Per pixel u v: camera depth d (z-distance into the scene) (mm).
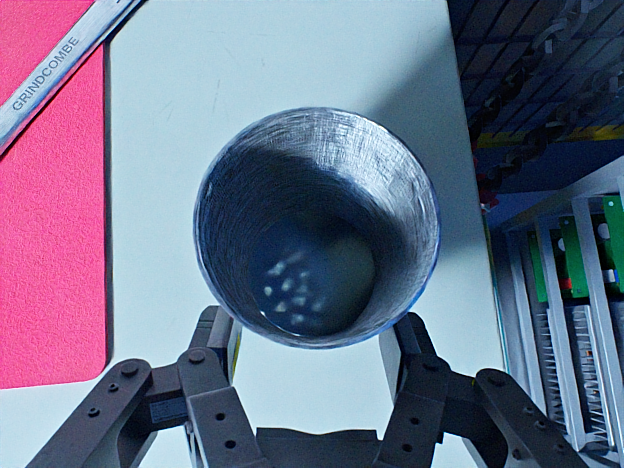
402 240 165
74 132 238
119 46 253
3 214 229
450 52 258
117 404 122
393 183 151
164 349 222
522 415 126
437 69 255
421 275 127
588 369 759
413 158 127
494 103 338
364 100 250
